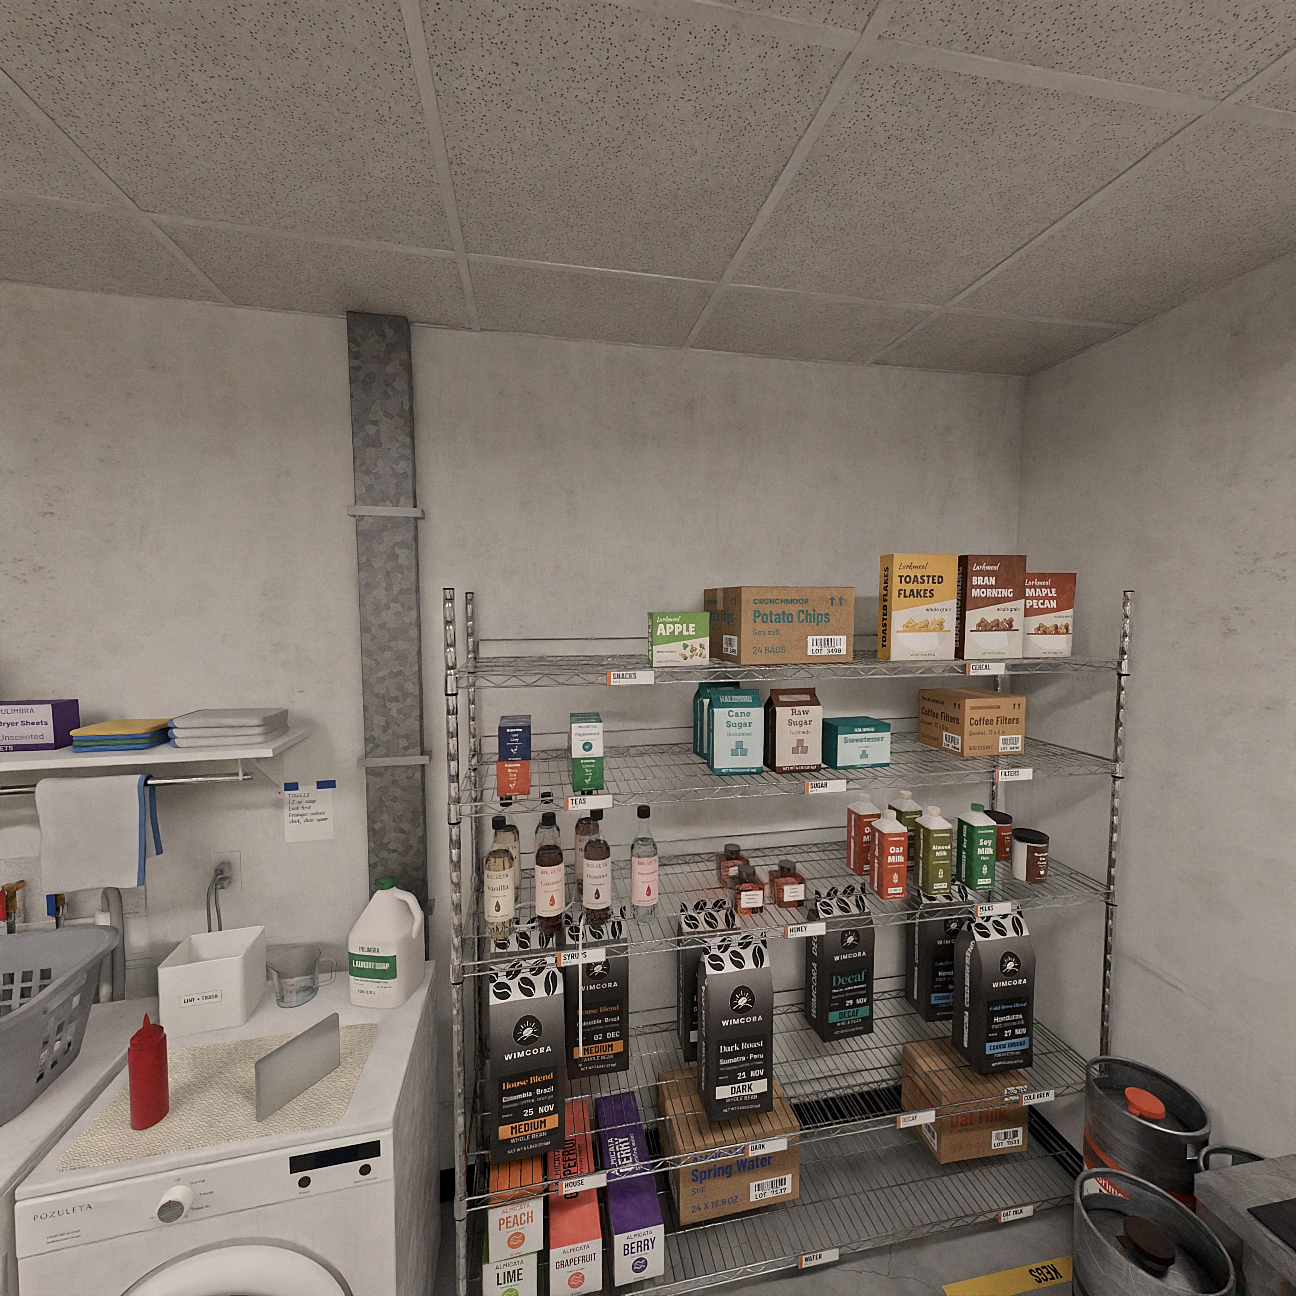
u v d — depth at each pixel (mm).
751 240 1239
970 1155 1805
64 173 1079
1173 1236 1263
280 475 1581
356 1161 1129
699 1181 1613
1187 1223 1238
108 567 1520
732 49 829
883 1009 2082
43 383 1466
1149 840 1635
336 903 1690
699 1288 1495
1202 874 1512
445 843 1738
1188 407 1527
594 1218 1500
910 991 1991
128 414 1504
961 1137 1794
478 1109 1788
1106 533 1738
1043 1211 1798
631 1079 1911
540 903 1410
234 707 1600
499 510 1698
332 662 1640
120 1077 1250
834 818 1989
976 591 1601
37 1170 1055
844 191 1104
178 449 1531
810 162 1032
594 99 907
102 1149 1086
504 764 1331
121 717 1550
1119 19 799
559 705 1775
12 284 1441
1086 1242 1209
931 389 1943
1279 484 1350
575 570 1754
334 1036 1243
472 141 987
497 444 1684
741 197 1119
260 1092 1123
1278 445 1352
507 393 1679
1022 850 1702
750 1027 1546
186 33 815
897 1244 1700
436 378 1639
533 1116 1446
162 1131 1118
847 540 1923
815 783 1452
